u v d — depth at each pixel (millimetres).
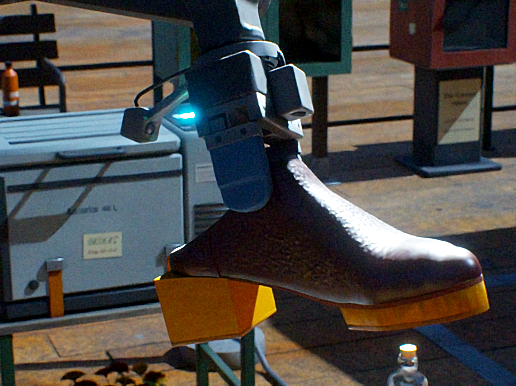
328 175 5646
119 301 2863
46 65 4965
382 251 840
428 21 5446
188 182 2852
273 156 964
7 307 2770
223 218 906
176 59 5088
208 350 3322
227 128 889
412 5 5572
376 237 853
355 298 847
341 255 851
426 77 5724
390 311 832
